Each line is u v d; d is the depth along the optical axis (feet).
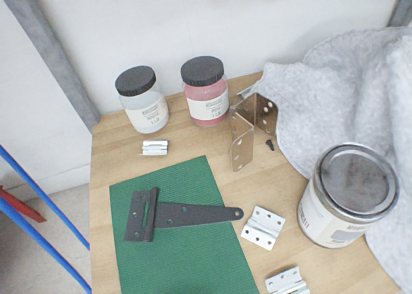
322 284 0.985
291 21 1.804
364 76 1.117
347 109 1.430
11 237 2.221
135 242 1.214
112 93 1.878
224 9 1.609
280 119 1.628
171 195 1.372
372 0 1.803
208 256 1.133
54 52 1.328
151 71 1.506
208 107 1.532
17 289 1.880
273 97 1.673
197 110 1.566
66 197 2.485
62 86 1.517
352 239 0.955
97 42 1.532
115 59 1.671
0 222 2.352
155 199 1.328
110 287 1.082
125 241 1.222
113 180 1.497
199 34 1.711
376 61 1.016
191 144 1.606
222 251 1.142
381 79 1.017
